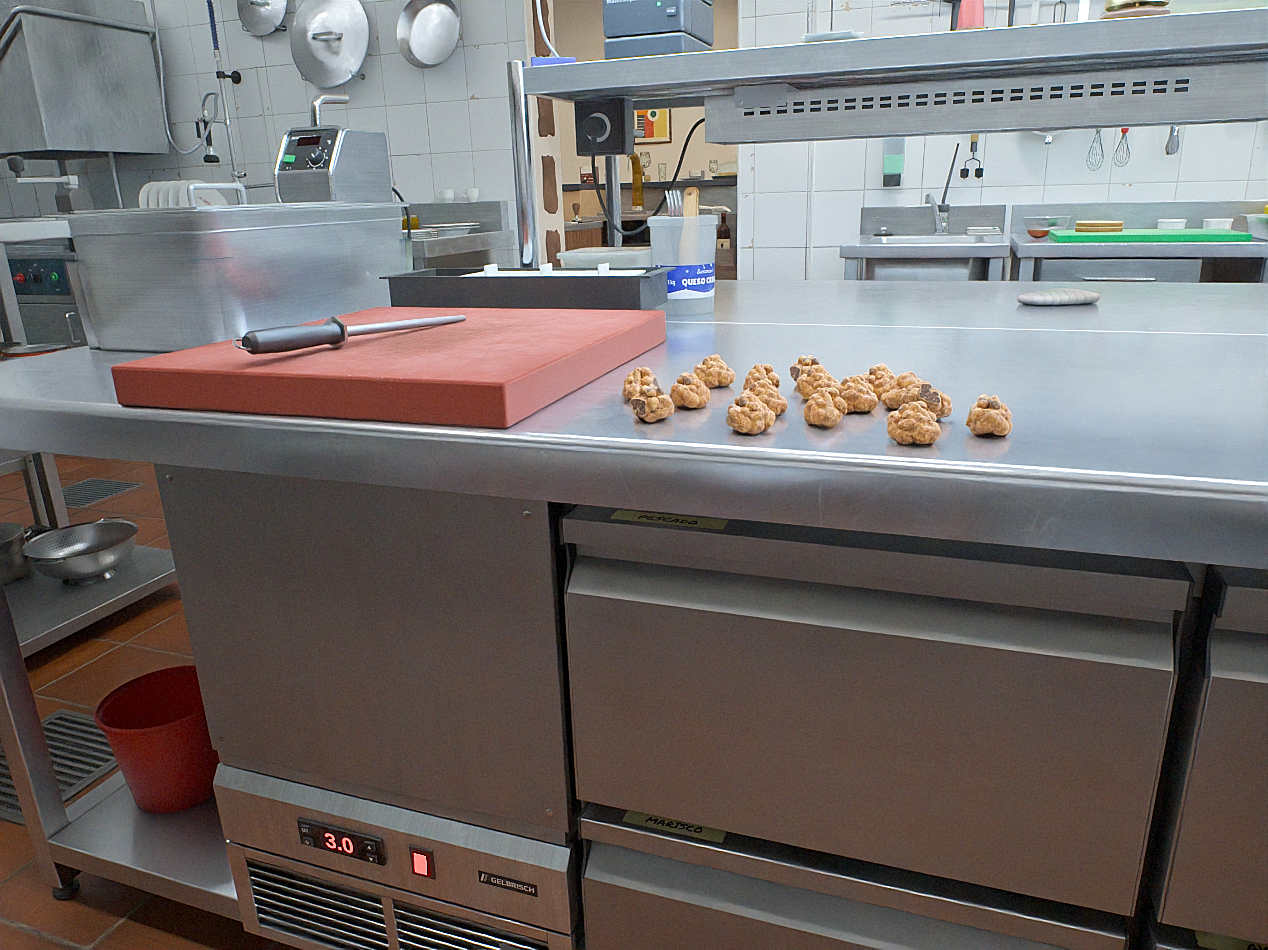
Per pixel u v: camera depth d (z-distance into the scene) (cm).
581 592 84.6
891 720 77.4
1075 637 70.9
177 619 232.0
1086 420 79.1
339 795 106.8
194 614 105.9
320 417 89.1
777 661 79.5
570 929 98.5
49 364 125.4
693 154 814.9
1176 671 67.9
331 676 101.0
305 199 159.8
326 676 101.3
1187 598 66.1
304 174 158.4
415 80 372.4
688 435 78.3
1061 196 304.2
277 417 90.3
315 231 141.7
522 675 91.5
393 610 94.8
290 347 95.7
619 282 135.1
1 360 215.5
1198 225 291.3
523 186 153.3
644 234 608.4
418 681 96.7
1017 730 73.7
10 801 161.2
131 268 128.3
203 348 105.7
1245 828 69.6
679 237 148.5
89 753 175.1
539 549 86.1
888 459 70.2
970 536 69.0
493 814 98.8
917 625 74.7
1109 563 69.2
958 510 68.7
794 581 79.4
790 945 88.5
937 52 126.9
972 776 76.3
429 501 88.9
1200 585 70.5
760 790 84.2
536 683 91.1
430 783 100.7
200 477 98.8
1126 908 75.1
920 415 72.5
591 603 84.4
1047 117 137.4
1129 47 118.9
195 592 104.7
